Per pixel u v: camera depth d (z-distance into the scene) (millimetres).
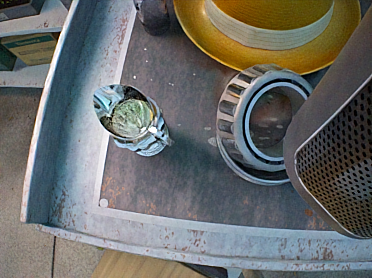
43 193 346
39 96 1296
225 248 336
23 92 1312
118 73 388
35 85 1085
